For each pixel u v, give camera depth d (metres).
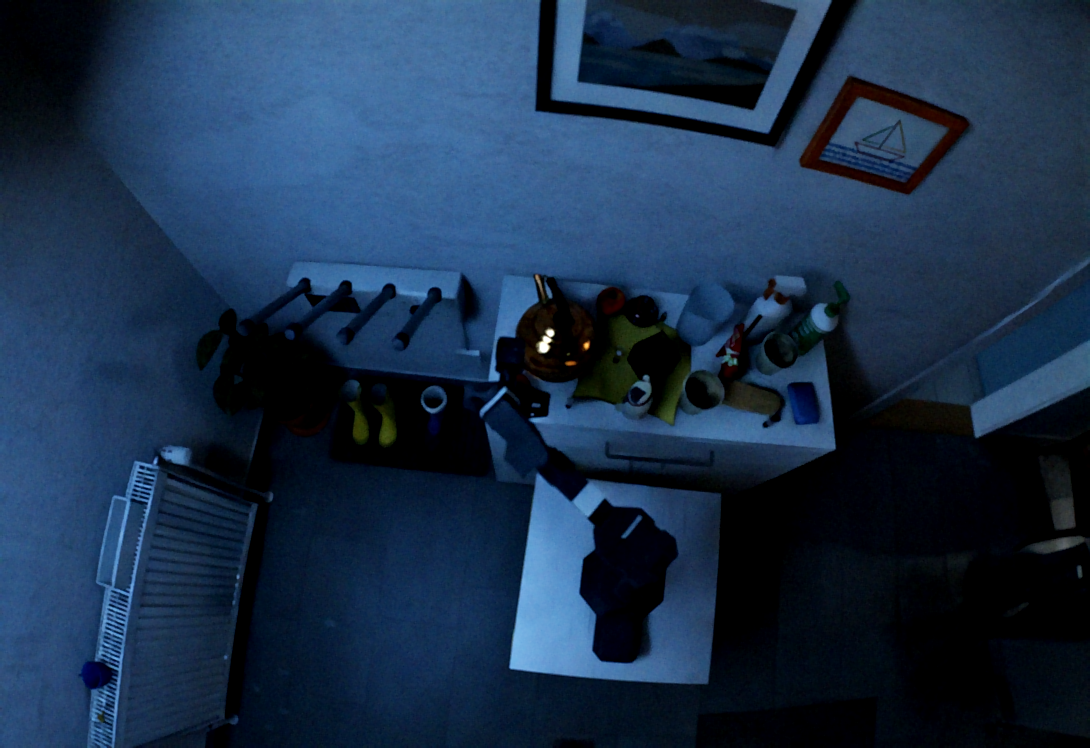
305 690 1.551
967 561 1.766
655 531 0.781
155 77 0.717
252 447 1.823
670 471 1.411
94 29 0.594
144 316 1.158
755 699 1.581
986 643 1.614
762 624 1.692
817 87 0.666
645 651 1.090
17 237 0.708
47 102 0.697
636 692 1.599
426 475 1.885
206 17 0.617
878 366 1.501
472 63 0.722
